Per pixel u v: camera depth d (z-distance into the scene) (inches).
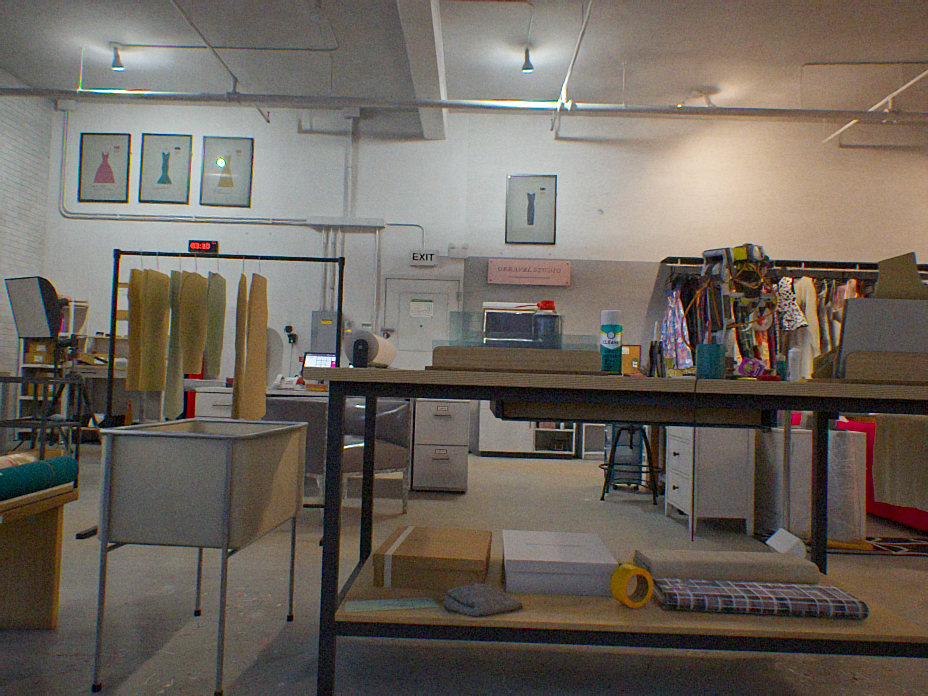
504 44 270.47
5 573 91.92
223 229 340.78
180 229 341.07
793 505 164.40
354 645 89.96
